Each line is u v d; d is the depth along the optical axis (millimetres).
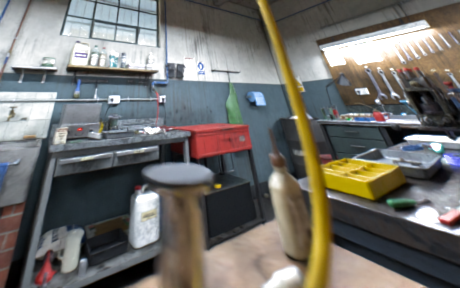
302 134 212
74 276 1179
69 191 1694
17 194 1222
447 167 648
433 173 583
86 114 1702
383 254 400
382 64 2667
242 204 1835
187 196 192
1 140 1629
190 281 173
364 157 715
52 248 1342
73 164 1372
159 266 187
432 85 838
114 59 2287
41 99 1877
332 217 462
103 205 1759
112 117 1976
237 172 2540
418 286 216
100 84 2215
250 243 293
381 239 406
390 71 2588
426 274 374
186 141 1840
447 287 353
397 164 596
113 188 1849
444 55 2250
